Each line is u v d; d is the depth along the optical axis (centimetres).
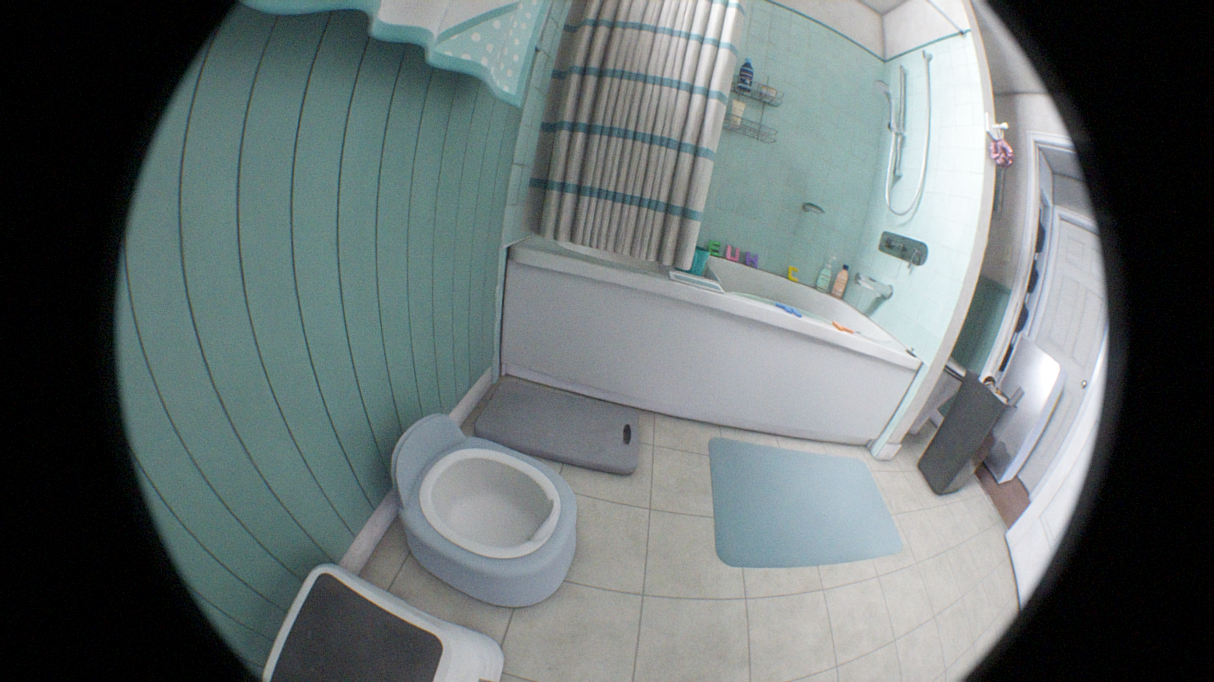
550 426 83.0
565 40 61.1
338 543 29.2
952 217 63.5
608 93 63.4
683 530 63.2
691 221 73.9
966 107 38.6
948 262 67.8
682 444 91.2
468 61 27.6
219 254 11.1
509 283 89.1
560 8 54.4
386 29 14.7
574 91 64.0
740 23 50.6
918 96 66.3
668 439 92.3
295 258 21.8
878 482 79.5
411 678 12.6
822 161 120.4
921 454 94.7
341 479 32.6
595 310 89.0
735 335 86.3
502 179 68.6
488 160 59.1
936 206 72.3
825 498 73.3
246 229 13.9
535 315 92.0
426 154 39.5
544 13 37.4
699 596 47.2
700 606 45.0
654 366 93.5
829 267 136.6
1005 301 73.1
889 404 87.7
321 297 27.4
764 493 75.1
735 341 87.0
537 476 53.1
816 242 137.6
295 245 21.4
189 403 7.8
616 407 96.4
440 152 42.7
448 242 55.0
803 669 26.7
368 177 29.6
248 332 16.5
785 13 87.0
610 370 95.9
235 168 9.9
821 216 131.9
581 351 94.6
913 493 72.1
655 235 76.6
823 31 86.3
